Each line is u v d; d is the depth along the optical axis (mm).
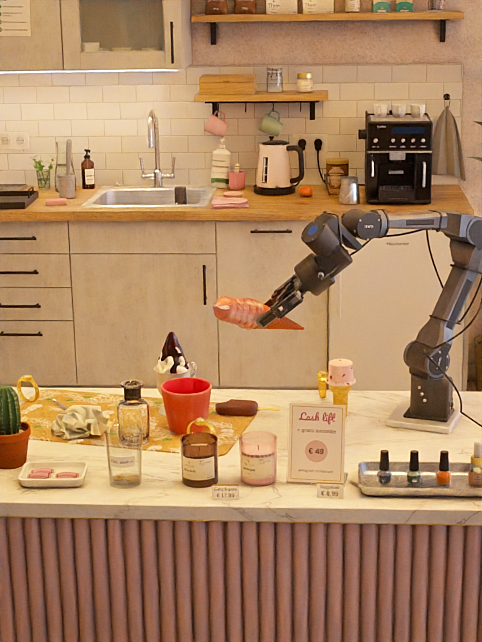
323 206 4918
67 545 2253
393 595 2243
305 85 5157
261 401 2714
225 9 5161
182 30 4979
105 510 2202
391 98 5287
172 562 2252
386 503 2181
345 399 2596
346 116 5324
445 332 2518
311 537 2216
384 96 5287
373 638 2263
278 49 5276
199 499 2211
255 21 5250
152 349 5089
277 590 2251
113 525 2234
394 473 2307
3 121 5444
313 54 5270
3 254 5023
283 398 2731
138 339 5081
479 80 5247
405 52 5238
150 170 5456
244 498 2212
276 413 2638
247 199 5099
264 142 5171
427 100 5278
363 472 2308
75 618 2298
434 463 2304
